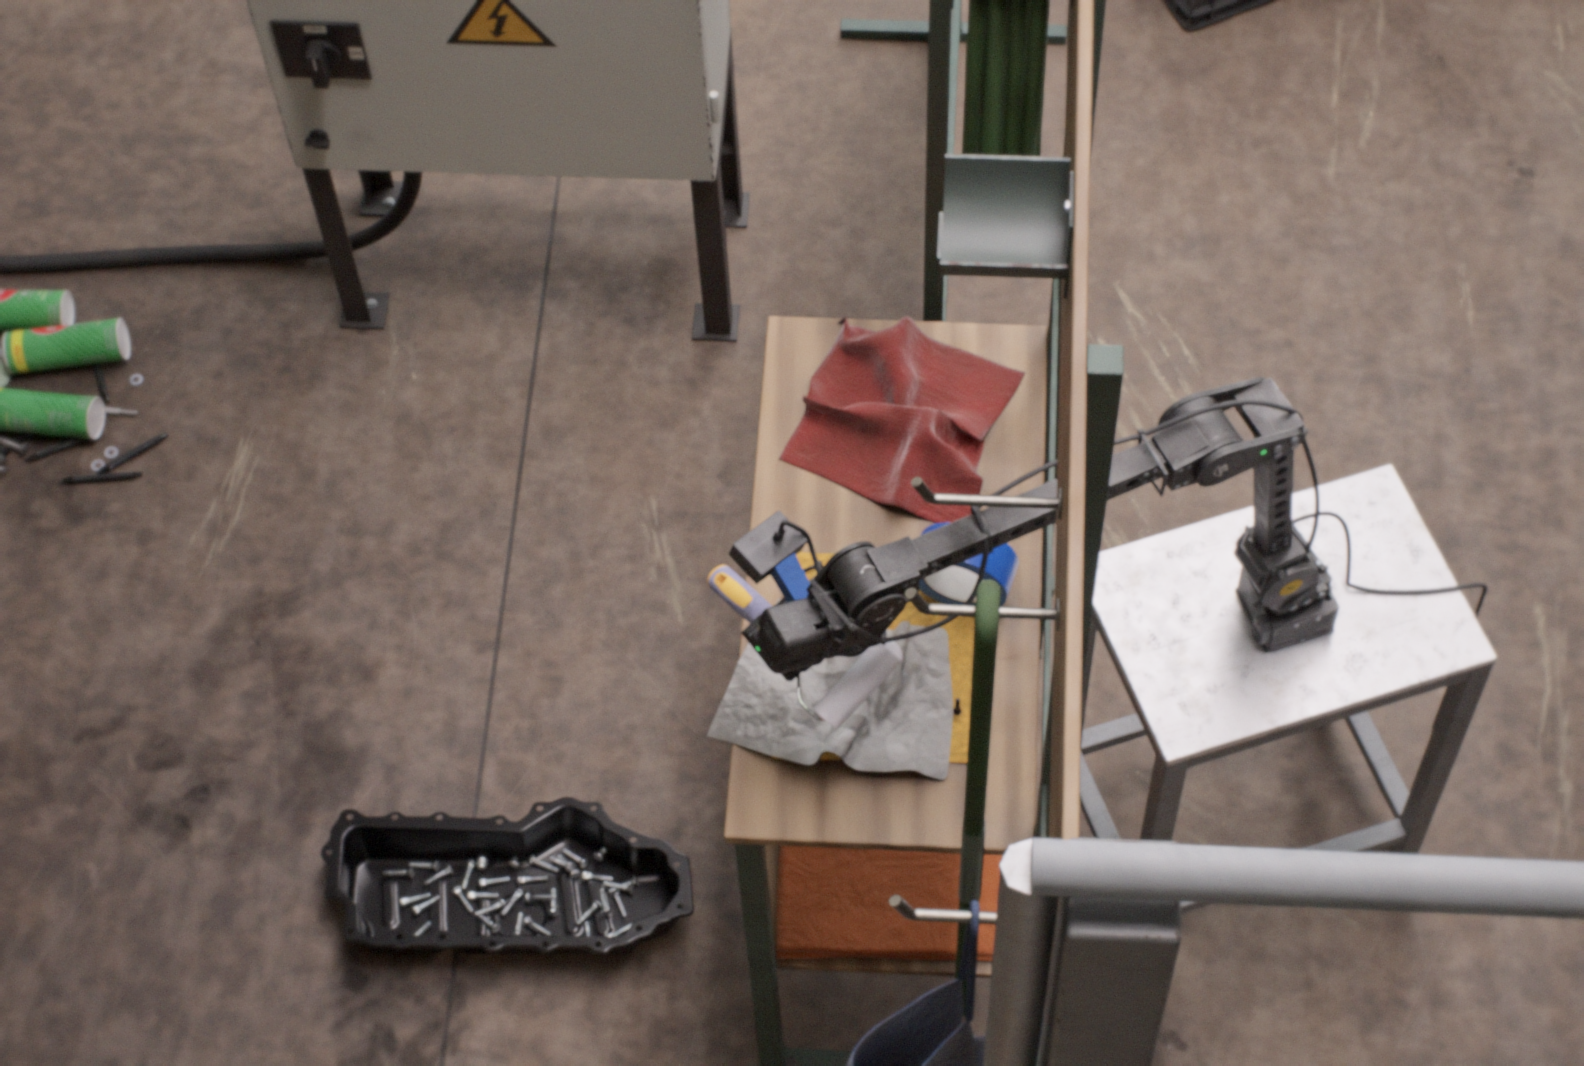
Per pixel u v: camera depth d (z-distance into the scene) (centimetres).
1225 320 456.8
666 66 396.0
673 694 426.1
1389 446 444.2
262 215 472.8
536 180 474.7
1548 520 436.7
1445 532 436.2
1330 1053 395.4
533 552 439.1
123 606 436.4
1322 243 463.8
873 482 347.7
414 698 427.0
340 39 394.3
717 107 405.4
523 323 460.4
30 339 452.8
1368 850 397.1
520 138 412.2
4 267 466.1
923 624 337.5
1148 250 464.1
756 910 344.5
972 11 274.1
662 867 408.2
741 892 339.9
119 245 470.5
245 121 482.7
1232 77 481.4
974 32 275.5
